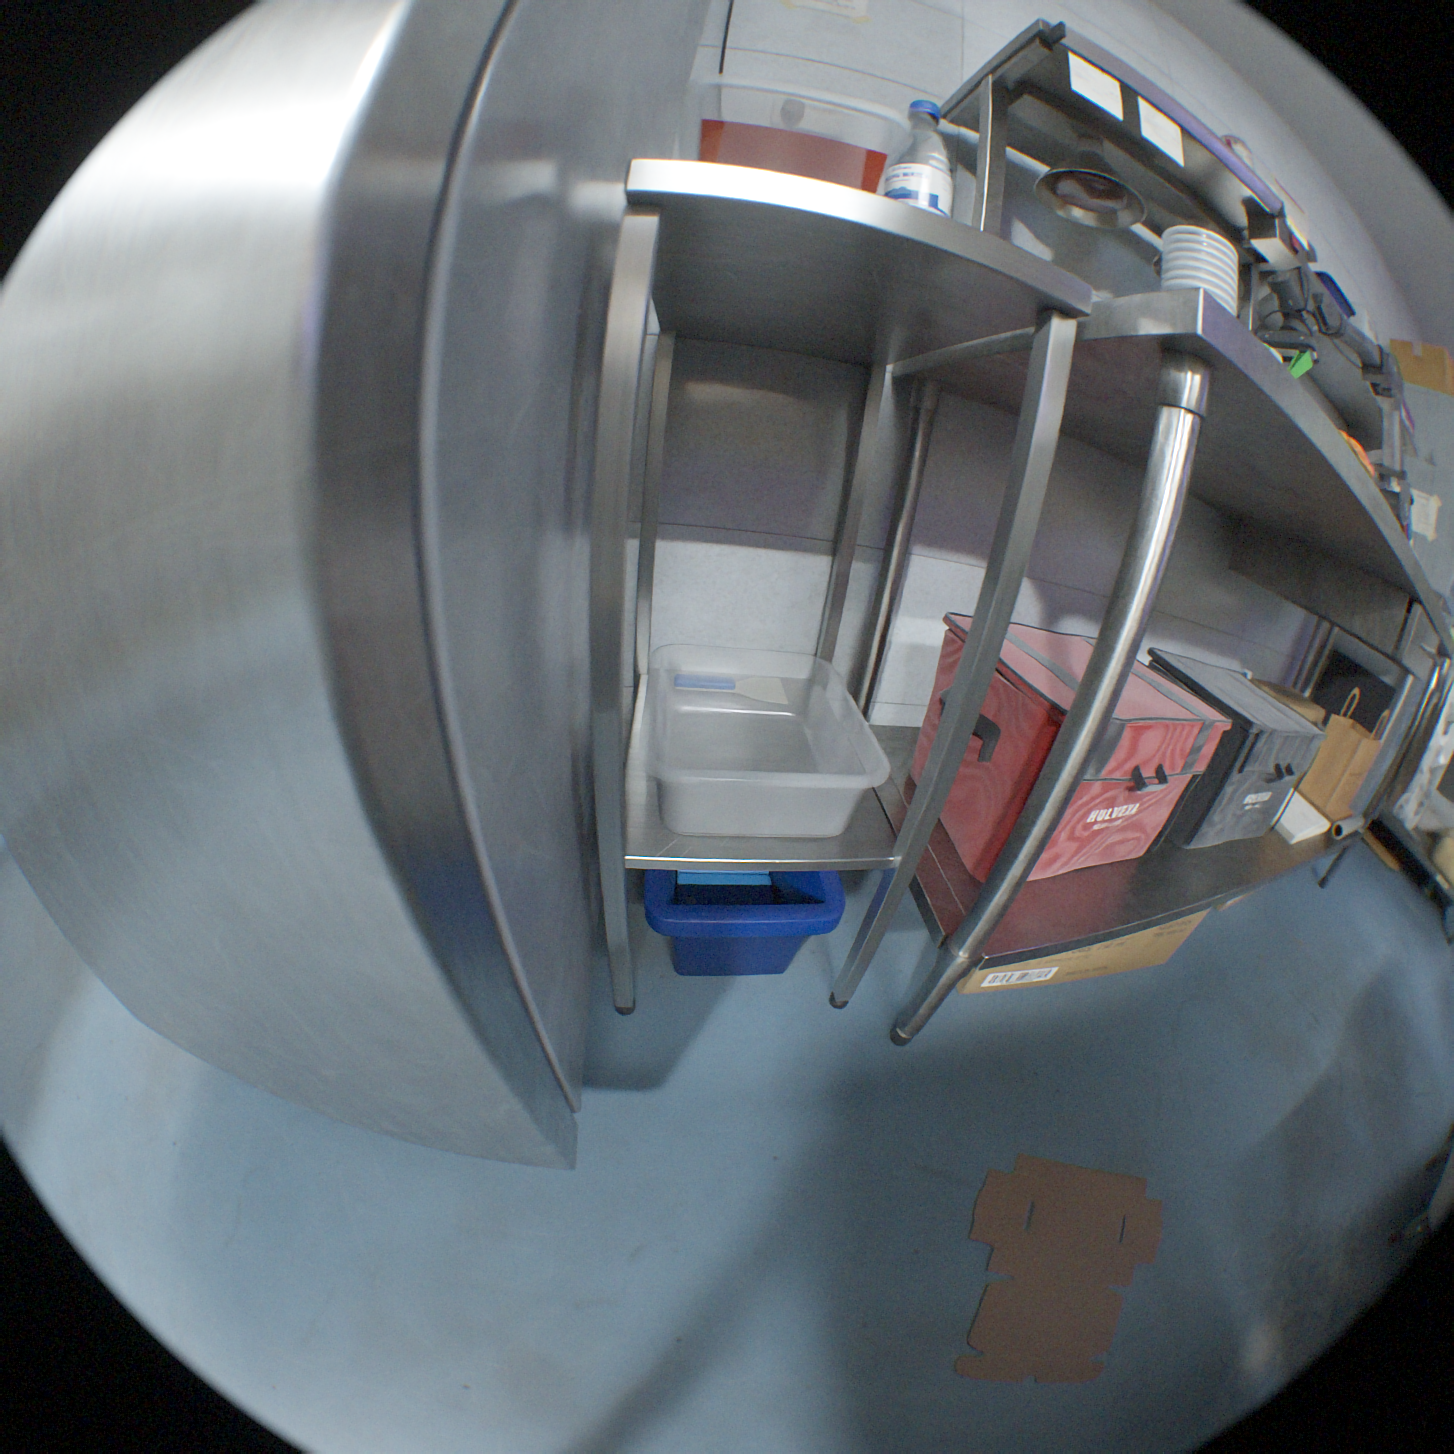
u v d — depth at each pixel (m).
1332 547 0.492
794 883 0.757
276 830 0.120
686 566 0.825
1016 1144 0.481
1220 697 0.664
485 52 0.055
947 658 0.723
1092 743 0.371
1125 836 0.643
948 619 0.718
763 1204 0.423
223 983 0.170
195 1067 0.315
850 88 0.411
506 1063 0.217
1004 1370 0.187
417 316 0.100
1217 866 0.670
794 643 0.916
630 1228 0.376
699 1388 0.202
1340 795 0.807
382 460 0.106
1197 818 0.686
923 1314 0.284
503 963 0.234
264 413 0.066
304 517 0.082
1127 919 0.568
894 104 0.428
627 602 0.843
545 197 0.151
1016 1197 0.409
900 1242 0.375
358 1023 0.183
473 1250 0.301
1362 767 0.769
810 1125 0.521
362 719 0.114
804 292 0.386
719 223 0.251
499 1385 0.152
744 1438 0.140
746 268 0.339
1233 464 0.424
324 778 0.113
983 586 0.404
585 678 0.493
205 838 0.118
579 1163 0.437
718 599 0.860
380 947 0.151
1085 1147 0.457
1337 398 0.611
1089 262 0.578
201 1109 0.270
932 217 0.224
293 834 0.121
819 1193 0.438
